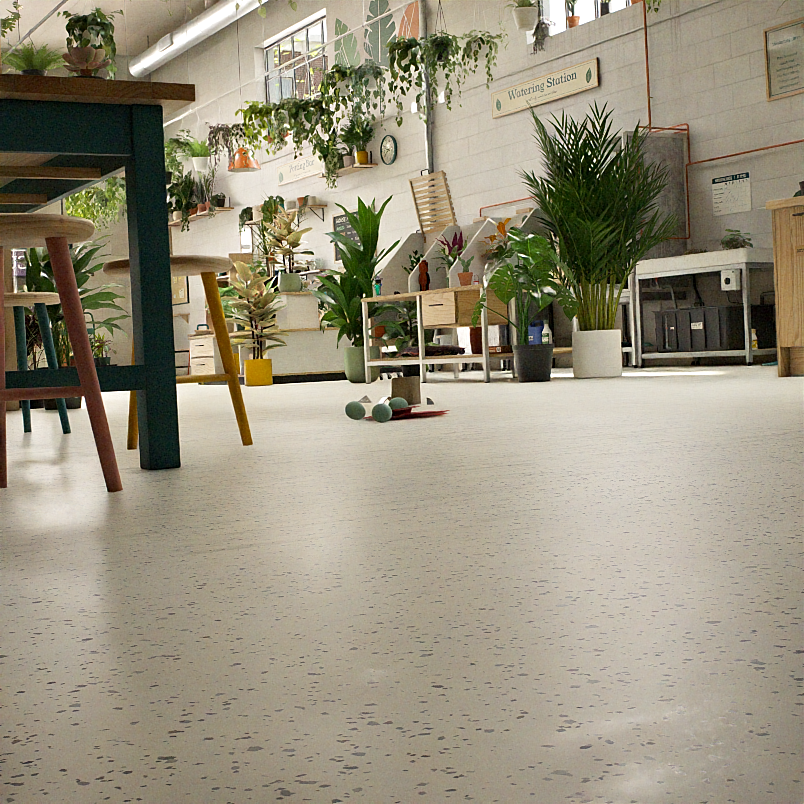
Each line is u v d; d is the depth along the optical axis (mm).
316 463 2620
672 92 11166
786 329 6604
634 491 1860
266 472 2465
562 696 789
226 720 770
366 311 9722
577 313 8343
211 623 1061
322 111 13501
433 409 4832
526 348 7921
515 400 5304
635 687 801
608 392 5695
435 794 624
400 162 15130
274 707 795
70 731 760
